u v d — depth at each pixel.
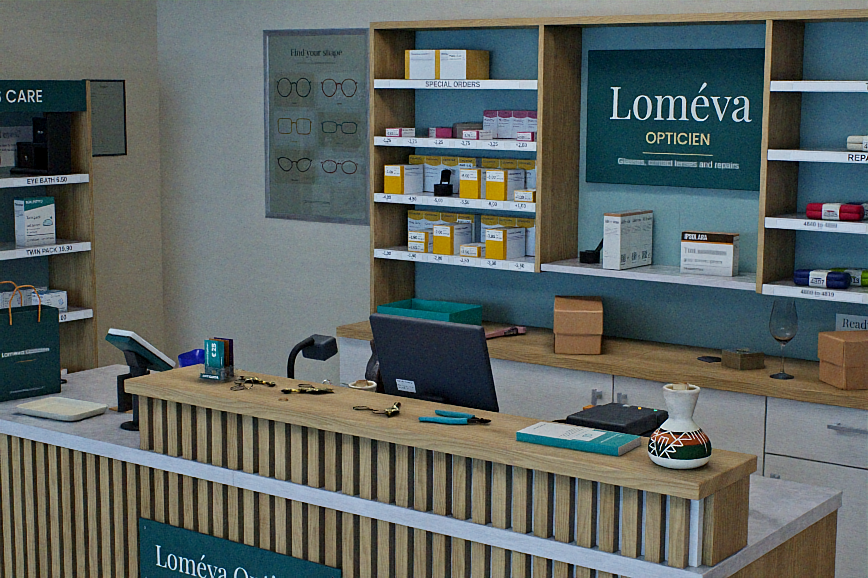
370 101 5.122
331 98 5.560
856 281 4.291
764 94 4.253
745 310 4.629
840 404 4.026
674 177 4.691
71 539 3.482
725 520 2.543
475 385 3.104
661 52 4.669
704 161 4.622
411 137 5.061
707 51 4.574
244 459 3.105
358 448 2.933
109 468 3.375
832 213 4.206
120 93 5.947
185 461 3.204
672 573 2.509
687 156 4.656
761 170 4.285
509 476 2.714
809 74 4.418
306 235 5.719
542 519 2.666
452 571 2.804
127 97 5.984
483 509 2.743
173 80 6.058
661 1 4.700
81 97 5.448
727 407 4.247
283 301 5.831
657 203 4.771
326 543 2.991
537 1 4.975
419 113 5.303
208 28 5.906
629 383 4.432
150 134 6.104
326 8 5.529
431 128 5.172
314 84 5.602
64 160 5.433
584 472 2.562
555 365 4.565
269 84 5.739
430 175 5.209
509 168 4.971
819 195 4.442
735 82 4.530
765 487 3.013
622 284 4.883
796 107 4.413
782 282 4.363
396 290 5.318
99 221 5.922
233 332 6.017
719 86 4.563
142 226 6.114
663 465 2.521
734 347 4.666
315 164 5.645
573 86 4.851
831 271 4.275
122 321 6.071
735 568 2.585
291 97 5.679
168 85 6.079
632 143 4.767
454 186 5.151
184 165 6.076
